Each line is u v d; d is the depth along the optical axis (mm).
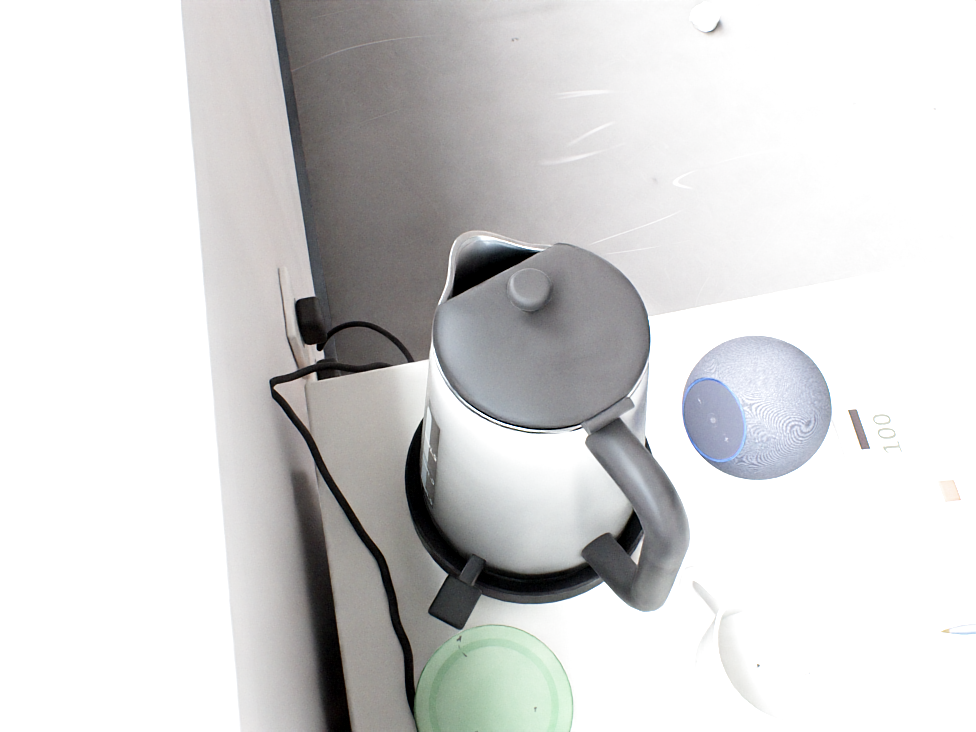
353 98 1934
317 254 1639
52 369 345
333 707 695
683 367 739
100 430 333
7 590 304
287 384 803
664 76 1964
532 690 504
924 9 2065
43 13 441
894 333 754
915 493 666
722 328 757
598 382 480
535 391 477
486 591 636
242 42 1001
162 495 320
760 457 627
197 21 681
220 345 376
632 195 1804
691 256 1731
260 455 583
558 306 500
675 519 469
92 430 333
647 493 467
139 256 371
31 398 339
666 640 633
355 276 1711
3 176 391
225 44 834
